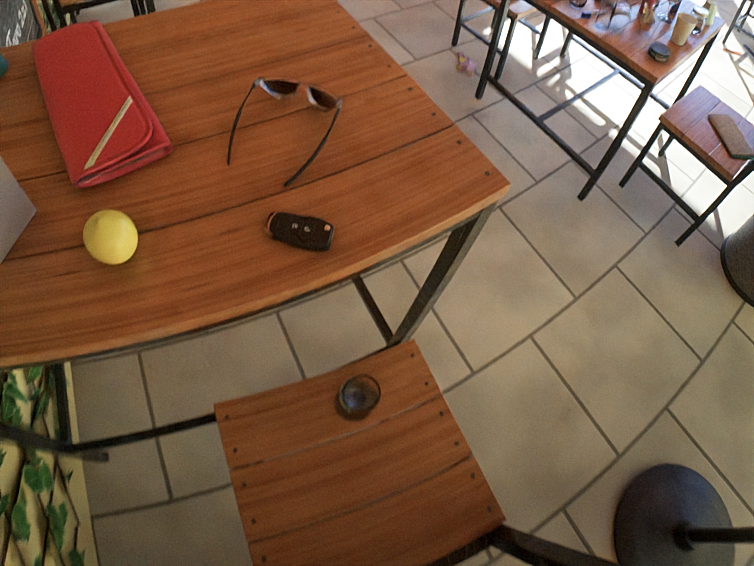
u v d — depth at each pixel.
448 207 0.477
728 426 0.586
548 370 0.943
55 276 0.415
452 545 0.307
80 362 1.090
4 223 0.435
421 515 0.352
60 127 0.593
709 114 1.198
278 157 0.573
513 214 1.491
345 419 0.497
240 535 0.658
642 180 1.477
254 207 0.505
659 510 0.475
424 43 2.548
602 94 1.986
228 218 0.492
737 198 1.241
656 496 0.510
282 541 0.341
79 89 0.662
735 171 0.970
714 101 1.259
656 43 1.202
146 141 0.564
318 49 0.784
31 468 0.577
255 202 0.511
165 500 0.735
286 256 0.443
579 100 1.978
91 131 0.579
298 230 0.457
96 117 0.604
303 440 0.473
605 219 1.368
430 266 1.363
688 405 0.691
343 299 1.295
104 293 0.402
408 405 0.503
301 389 0.547
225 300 0.399
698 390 0.714
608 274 1.167
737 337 0.792
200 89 0.703
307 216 0.475
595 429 0.741
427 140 0.576
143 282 0.416
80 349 0.349
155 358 1.125
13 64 0.778
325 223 0.464
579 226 1.373
